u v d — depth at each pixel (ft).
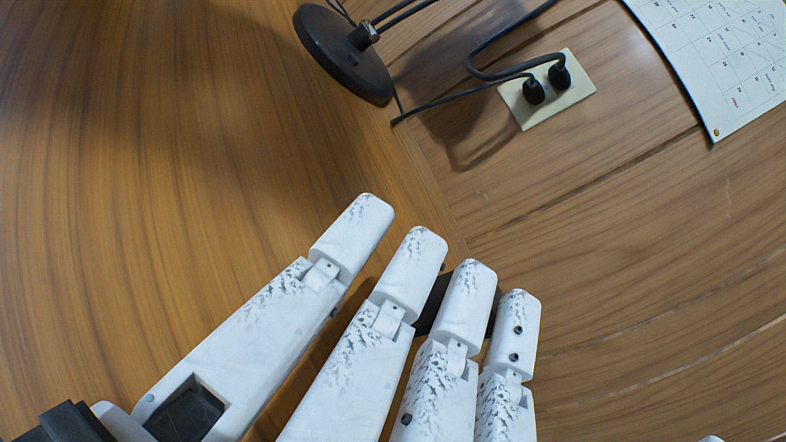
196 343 0.278
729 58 0.494
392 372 0.165
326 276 0.217
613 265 0.921
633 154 0.834
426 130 1.280
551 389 1.084
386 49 1.330
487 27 1.054
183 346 0.262
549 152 1.015
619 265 0.907
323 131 0.701
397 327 0.209
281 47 0.702
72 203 0.198
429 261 0.257
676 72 0.655
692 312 0.726
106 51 0.265
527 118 1.027
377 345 0.179
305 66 0.765
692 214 0.719
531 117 1.018
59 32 0.186
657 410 0.788
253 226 0.426
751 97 0.471
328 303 0.190
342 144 0.747
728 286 0.626
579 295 1.005
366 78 0.951
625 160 0.856
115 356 0.189
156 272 0.272
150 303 0.251
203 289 0.317
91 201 0.222
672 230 0.774
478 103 1.138
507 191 1.126
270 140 0.534
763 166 0.497
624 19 0.737
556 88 0.922
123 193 0.263
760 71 0.418
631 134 0.827
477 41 1.090
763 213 0.515
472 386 0.183
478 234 1.214
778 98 0.390
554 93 0.953
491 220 1.177
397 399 0.500
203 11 0.485
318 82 0.787
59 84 0.192
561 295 1.046
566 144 0.974
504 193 1.134
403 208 0.868
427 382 0.174
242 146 0.468
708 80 0.576
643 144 0.806
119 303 0.218
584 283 0.991
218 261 0.352
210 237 0.356
